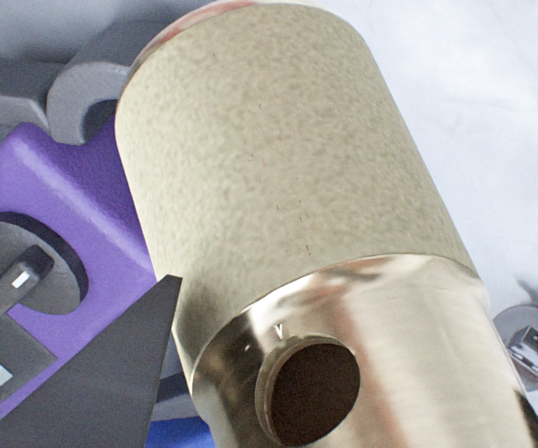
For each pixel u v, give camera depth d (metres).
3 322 0.379
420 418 0.106
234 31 0.133
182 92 0.131
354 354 0.110
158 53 0.136
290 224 0.118
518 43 0.270
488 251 0.315
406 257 0.116
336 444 0.106
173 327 0.128
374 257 0.115
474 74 0.281
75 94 0.307
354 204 0.119
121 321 0.109
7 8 0.341
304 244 0.116
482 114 0.287
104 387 0.100
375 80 0.135
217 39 0.133
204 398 0.122
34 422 0.094
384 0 0.280
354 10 0.285
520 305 0.316
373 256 0.115
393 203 0.121
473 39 0.275
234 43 0.132
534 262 0.310
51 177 0.323
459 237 0.126
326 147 0.123
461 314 0.116
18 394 0.405
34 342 0.378
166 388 0.398
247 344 0.116
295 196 0.120
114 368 0.103
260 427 0.112
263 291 0.116
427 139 0.300
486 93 0.283
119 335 0.107
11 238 0.335
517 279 0.316
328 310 0.113
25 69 0.331
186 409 0.386
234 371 0.116
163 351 0.107
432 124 0.296
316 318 0.113
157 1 0.313
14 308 0.372
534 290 0.316
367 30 0.287
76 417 0.095
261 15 0.134
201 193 0.125
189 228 0.124
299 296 0.114
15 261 0.335
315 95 0.128
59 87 0.308
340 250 0.116
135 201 0.138
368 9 0.283
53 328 0.369
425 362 0.110
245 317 0.116
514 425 0.109
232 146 0.125
